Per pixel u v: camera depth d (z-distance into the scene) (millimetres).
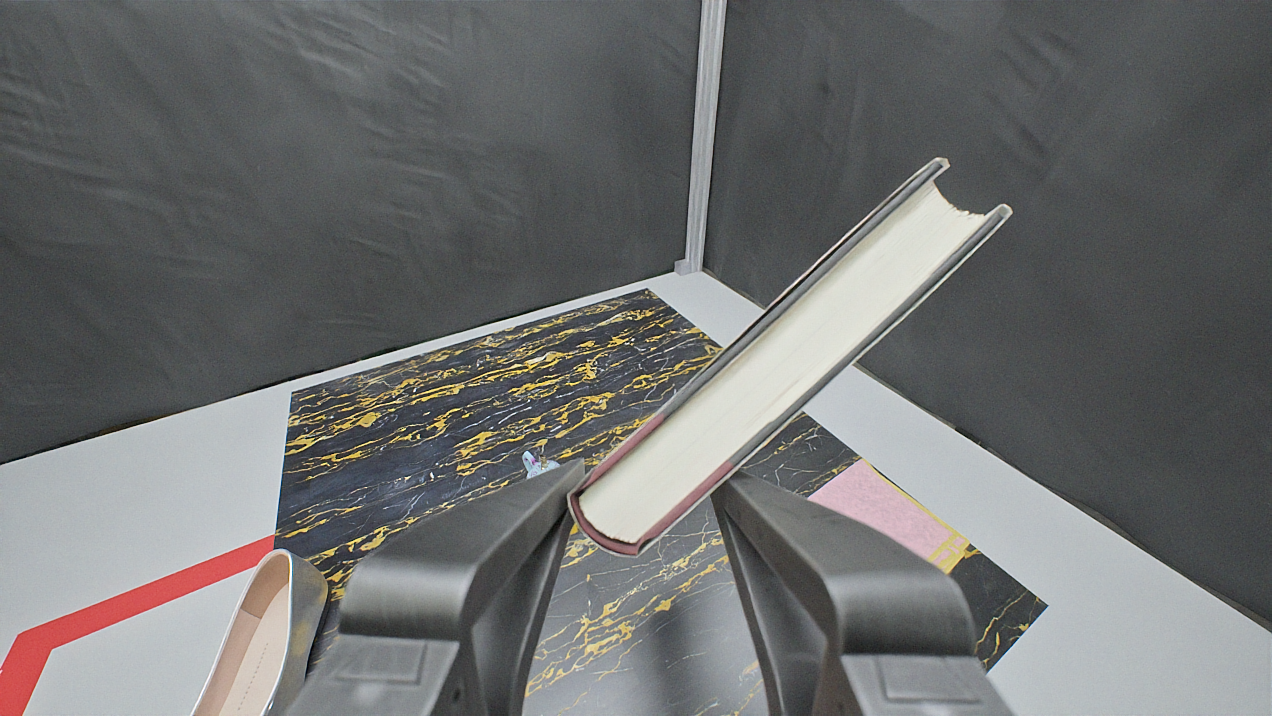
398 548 73
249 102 522
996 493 508
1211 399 382
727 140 820
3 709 356
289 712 55
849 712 58
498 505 95
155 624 411
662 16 707
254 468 563
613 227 858
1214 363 372
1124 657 372
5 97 427
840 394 653
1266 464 362
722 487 122
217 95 504
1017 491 510
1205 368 377
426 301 756
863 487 510
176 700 362
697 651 385
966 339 545
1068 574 431
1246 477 374
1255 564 384
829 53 592
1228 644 376
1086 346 447
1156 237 382
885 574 65
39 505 521
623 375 699
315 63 531
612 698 359
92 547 476
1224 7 312
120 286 545
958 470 536
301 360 709
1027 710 345
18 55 420
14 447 577
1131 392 422
